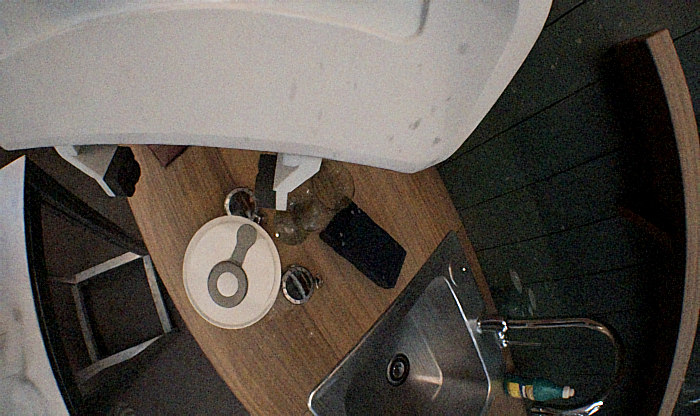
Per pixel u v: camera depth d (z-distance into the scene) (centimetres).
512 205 44.7
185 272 16.8
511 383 54.1
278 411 28.4
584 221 32.9
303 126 5.8
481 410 50.1
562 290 41.5
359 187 42.9
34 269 14.5
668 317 15.1
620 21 14.1
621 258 28.0
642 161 20.1
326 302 35.6
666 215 14.9
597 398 18.7
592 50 20.3
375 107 5.5
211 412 88.3
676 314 11.9
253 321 18.8
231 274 18.1
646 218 18.3
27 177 14.2
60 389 12.9
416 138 6.4
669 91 7.4
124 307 78.1
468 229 56.4
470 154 47.4
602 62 19.8
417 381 61.7
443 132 6.0
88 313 66.7
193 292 16.9
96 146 6.8
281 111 5.4
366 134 6.2
